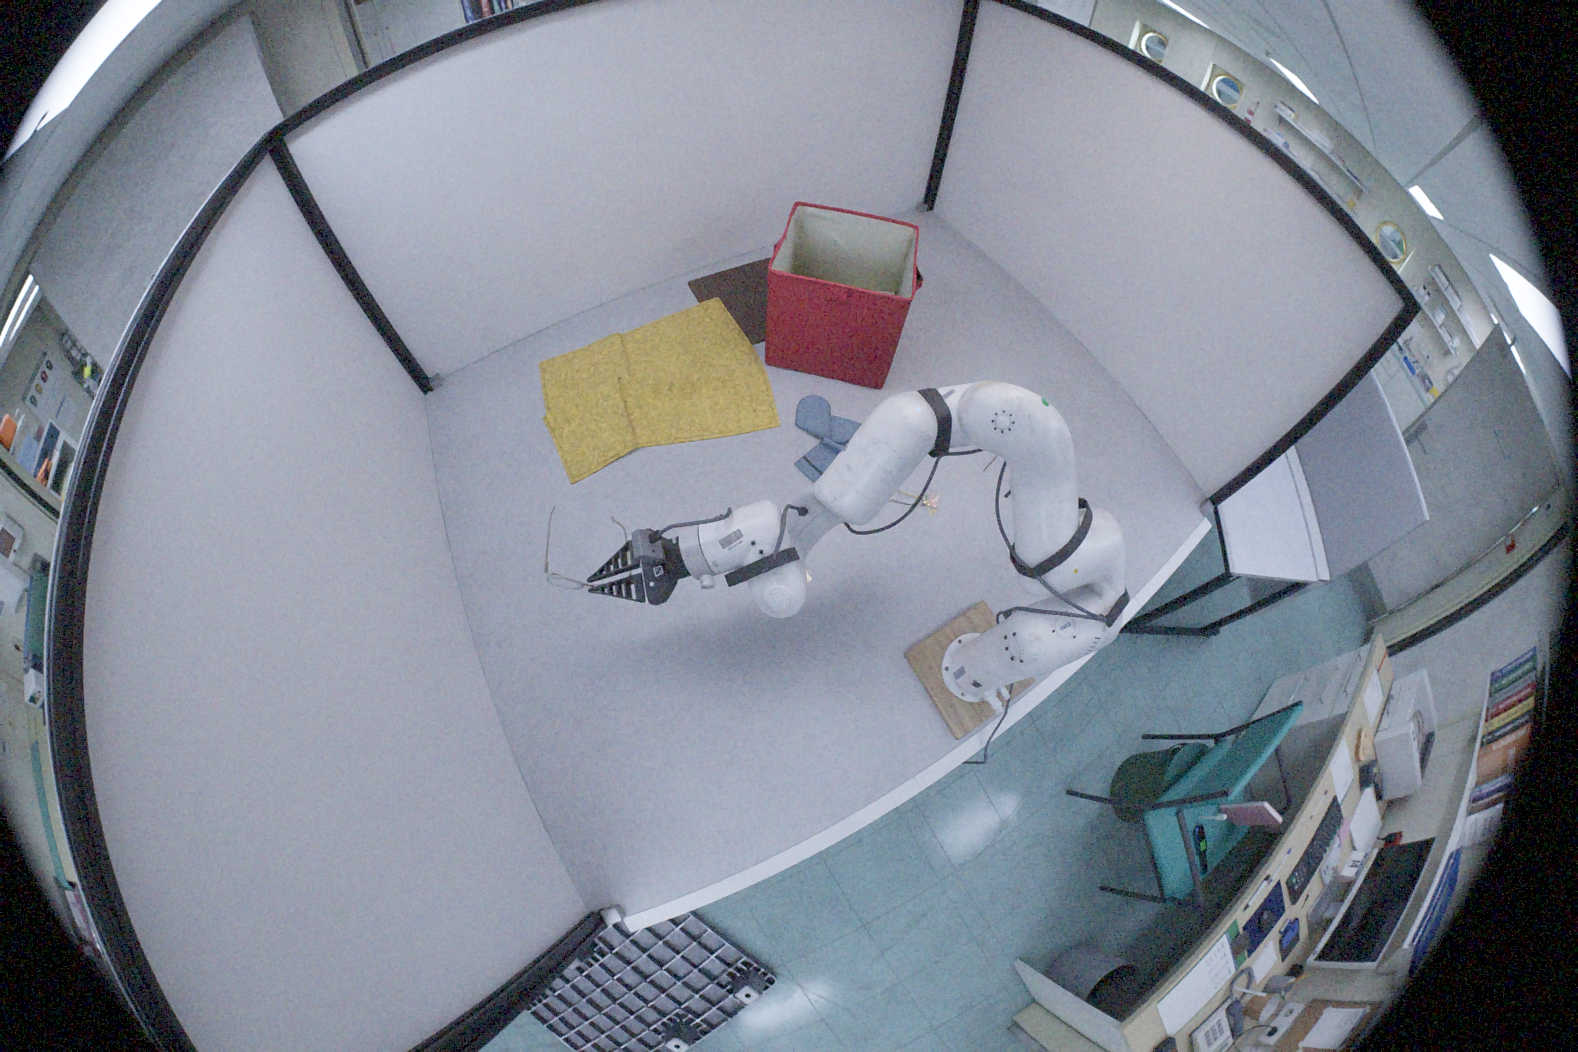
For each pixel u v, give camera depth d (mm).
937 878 1325
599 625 891
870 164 1277
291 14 389
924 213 1499
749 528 638
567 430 1085
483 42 591
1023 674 598
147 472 216
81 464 120
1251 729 917
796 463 1041
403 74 554
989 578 926
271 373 474
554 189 943
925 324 1239
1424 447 976
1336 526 1003
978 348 1204
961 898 1280
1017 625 585
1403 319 322
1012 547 590
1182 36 2202
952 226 1468
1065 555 530
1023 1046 902
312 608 432
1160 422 1075
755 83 930
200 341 319
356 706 433
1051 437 496
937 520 985
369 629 538
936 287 1312
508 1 2132
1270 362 699
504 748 754
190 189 464
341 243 742
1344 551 947
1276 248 571
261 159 419
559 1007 1053
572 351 1197
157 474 230
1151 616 1475
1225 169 591
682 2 695
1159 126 676
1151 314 968
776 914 1290
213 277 345
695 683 845
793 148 1134
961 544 960
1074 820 1373
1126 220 902
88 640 106
